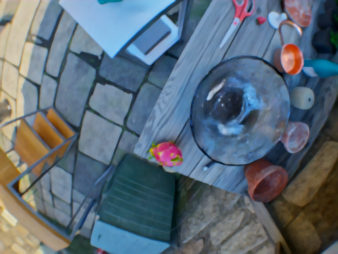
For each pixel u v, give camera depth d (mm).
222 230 595
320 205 255
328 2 208
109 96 1233
